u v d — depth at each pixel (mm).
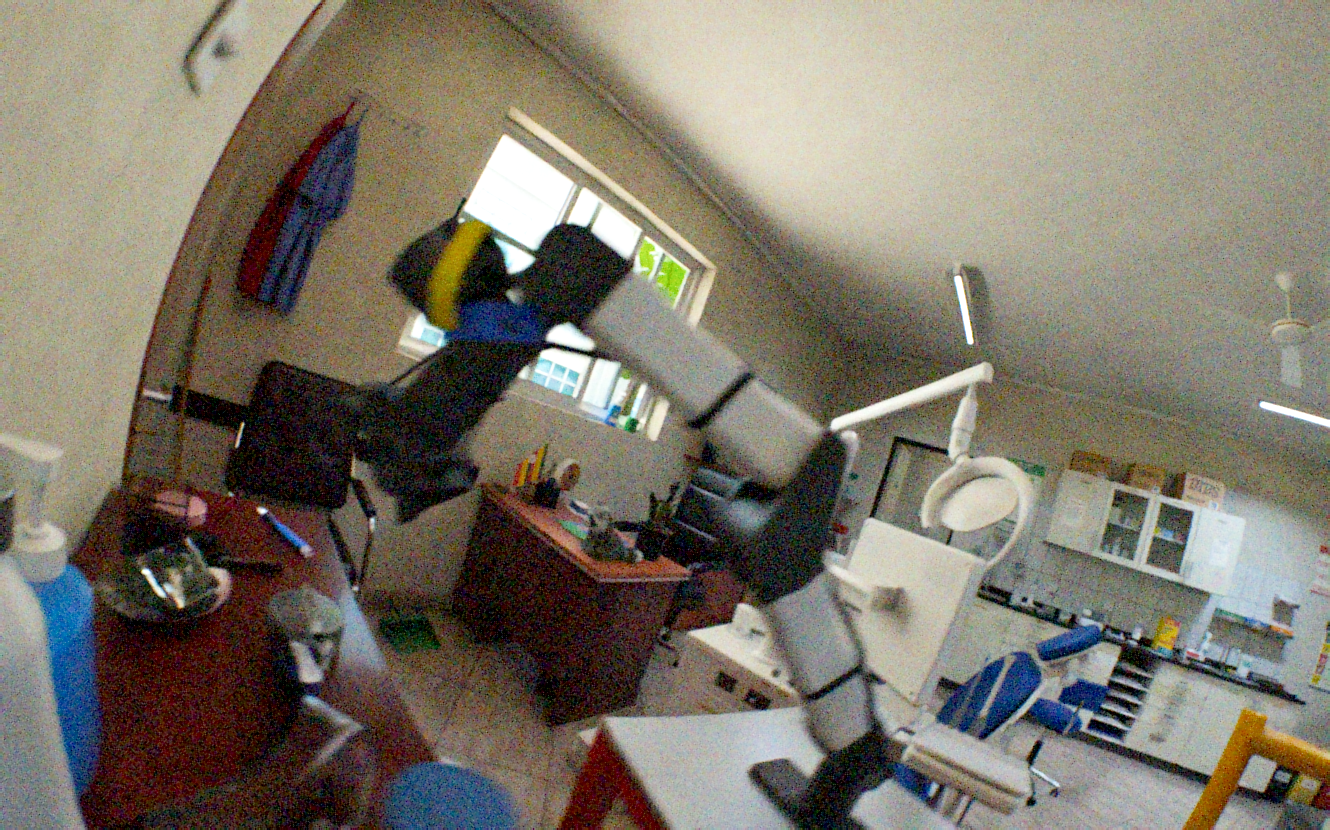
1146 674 2164
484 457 2253
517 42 1778
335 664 364
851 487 4723
